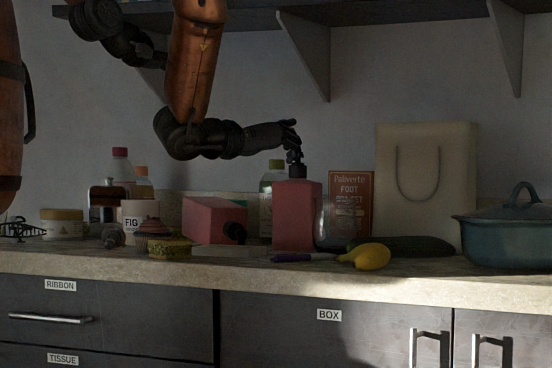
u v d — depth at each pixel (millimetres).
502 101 1805
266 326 1459
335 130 1964
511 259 1399
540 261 1397
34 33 2265
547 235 1385
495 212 1422
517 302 1239
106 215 1919
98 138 2230
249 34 2022
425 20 1834
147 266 1492
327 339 1415
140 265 1497
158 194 2157
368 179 1815
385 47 1894
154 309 1547
